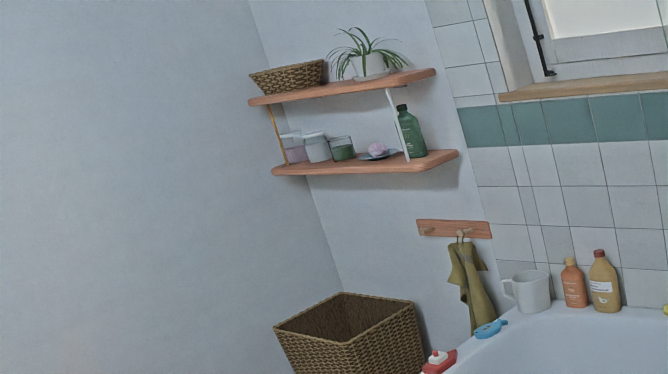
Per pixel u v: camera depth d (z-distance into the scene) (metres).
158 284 2.466
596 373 2.140
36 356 2.161
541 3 2.034
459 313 2.625
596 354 2.125
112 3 2.336
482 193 2.318
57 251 2.222
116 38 2.351
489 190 2.294
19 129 2.136
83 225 2.283
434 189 2.465
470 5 2.054
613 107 1.879
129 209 2.395
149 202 2.446
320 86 2.465
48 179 2.203
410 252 2.672
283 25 2.635
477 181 2.313
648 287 2.019
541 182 2.144
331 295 2.994
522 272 2.275
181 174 2.530
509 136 2.157
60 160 2.230
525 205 2.220
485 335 2.113
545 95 1.997
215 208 2.624
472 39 2.101
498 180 2.253
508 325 2.175
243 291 2.704
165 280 2.485
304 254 2.899
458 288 2.577
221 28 2.632
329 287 2.987
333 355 2.518
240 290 2.695
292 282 2.859
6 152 2.108
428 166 2.212
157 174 2.466
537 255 2.264
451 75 2.210
